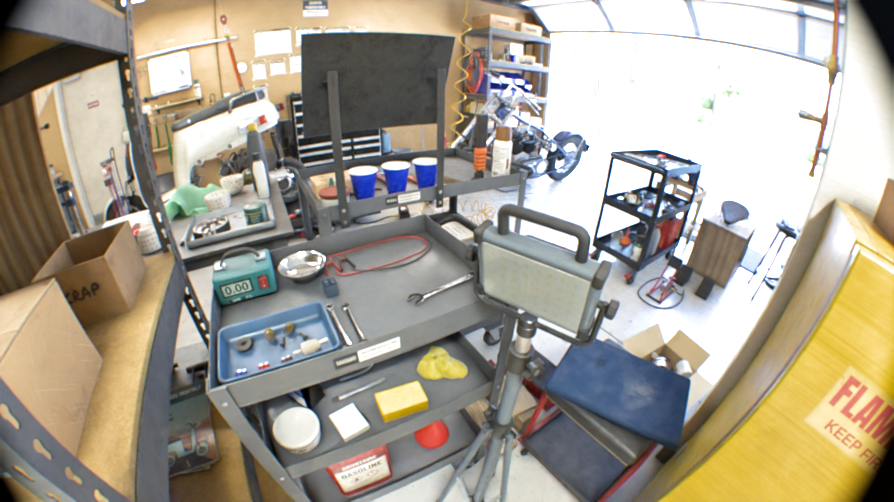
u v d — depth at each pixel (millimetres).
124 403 261
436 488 970
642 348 1354
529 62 4424
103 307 370
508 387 544
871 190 306
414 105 927
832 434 196
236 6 2579
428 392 761
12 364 133
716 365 1355
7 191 330
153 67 2389
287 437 579
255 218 775
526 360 495
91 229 819
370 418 689
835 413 197
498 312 615
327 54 695
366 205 896
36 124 336
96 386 268
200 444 569
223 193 926
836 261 252
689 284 2037
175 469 497
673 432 651
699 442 592
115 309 385
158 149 2737
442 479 1001
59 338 222
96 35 239
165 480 250
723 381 738
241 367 468
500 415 592
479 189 1076
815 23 1181
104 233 445
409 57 805
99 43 252
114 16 280
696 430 828
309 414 635
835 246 283
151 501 202
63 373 212
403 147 4481
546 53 4549
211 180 3331
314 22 3118
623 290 1995
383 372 813
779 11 1419
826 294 247
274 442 607
